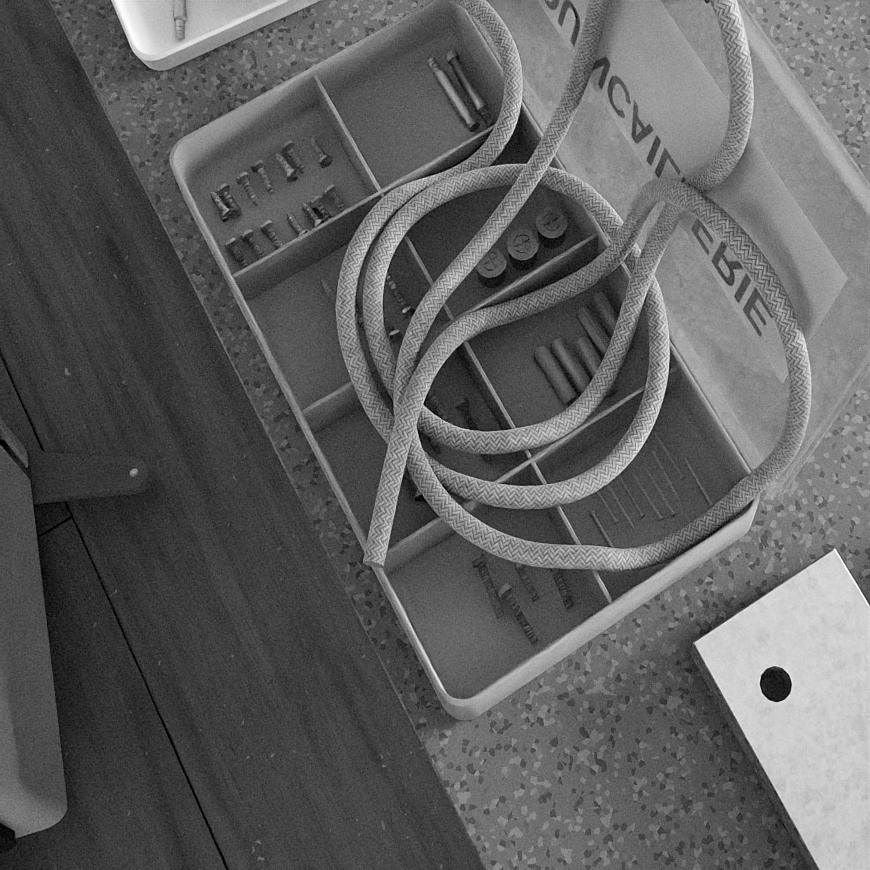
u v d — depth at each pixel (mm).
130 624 1501
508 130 802
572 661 735
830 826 691
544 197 825
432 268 808
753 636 723
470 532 717
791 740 705
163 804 1438
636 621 743
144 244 1656
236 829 1431
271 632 1500
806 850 688
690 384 754
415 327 752
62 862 1418
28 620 1379
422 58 856
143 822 1432
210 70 856
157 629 1500
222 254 807
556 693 729
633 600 722
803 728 708
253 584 1518
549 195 824
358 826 1434
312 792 1445
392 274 807
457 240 815
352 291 761
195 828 1431
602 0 713
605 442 773
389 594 711
